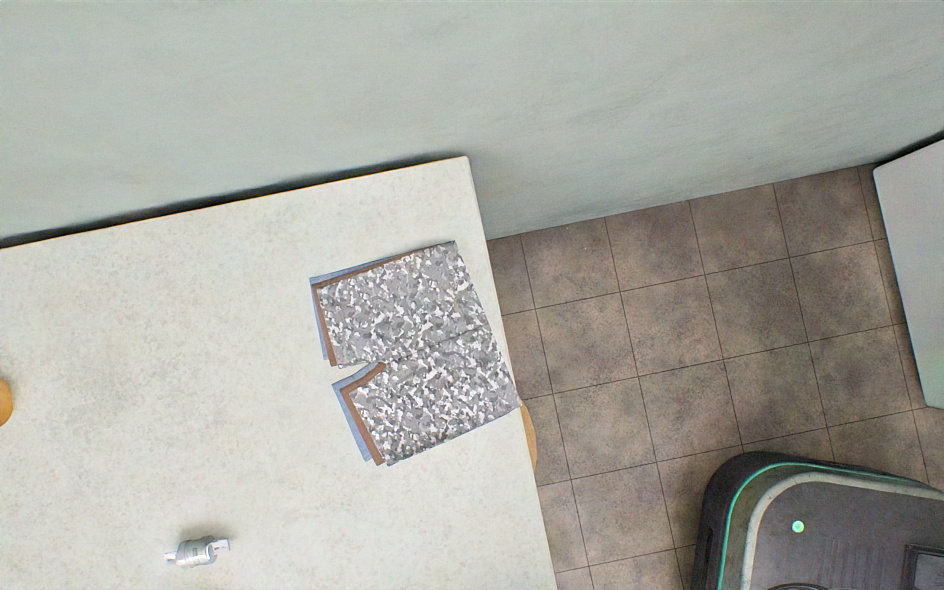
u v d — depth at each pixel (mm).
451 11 408
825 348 1409
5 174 523
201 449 656
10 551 653
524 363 1408
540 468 1400
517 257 1416
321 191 665
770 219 1419
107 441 656
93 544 653
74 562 652
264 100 483
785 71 663
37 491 655
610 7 446
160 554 653
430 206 665
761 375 1407
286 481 655
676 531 1396
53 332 660
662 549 1394
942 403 1309
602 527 1396
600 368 1408
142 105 451
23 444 656
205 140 536
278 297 661
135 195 640
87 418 657
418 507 654
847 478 1146
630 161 932
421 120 592
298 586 652
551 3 424
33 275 662
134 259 663
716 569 1236
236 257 663
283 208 665
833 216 1419
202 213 664
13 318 661
